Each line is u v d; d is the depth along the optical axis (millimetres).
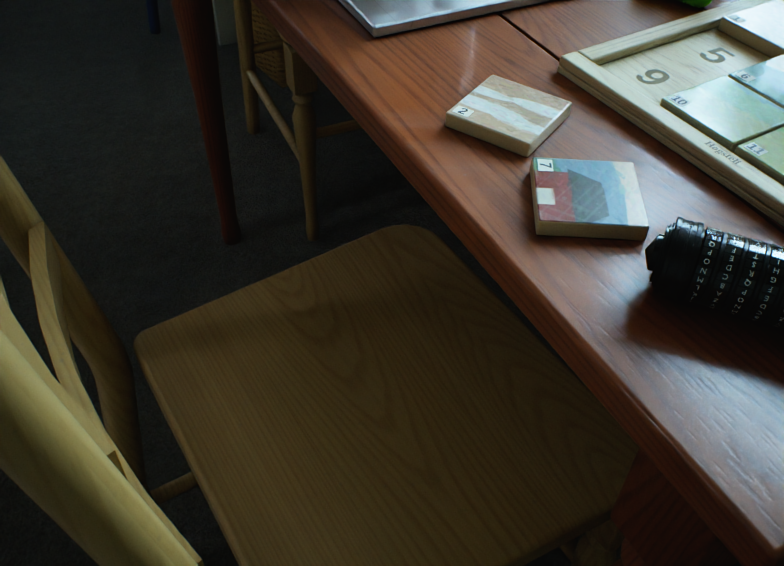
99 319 723
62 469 288
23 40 2100
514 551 630
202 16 1199
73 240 1543
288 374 751
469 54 588
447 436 706
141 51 2073
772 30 592
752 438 350
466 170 485
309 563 618
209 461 682
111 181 1678
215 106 1320
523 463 688
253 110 1759
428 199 493
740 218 459
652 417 357
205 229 1575
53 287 596
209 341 779
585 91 555
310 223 1526
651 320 399
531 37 610
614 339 389
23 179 1676
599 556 783
